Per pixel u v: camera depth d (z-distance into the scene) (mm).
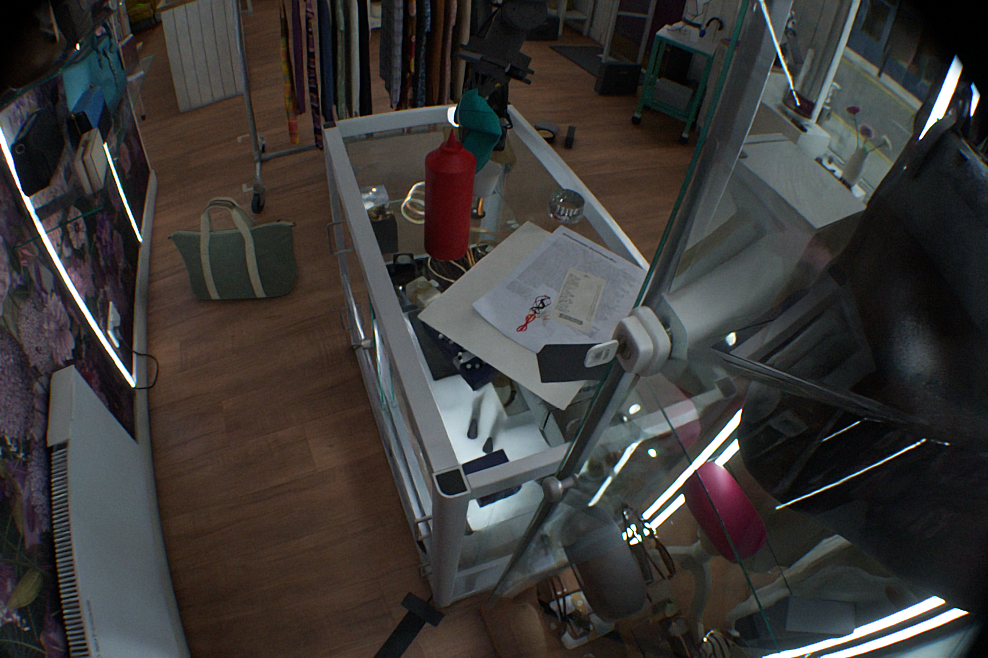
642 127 3142
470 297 845
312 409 1721
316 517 1501
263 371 1794
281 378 1783
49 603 633
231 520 1459
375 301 827
